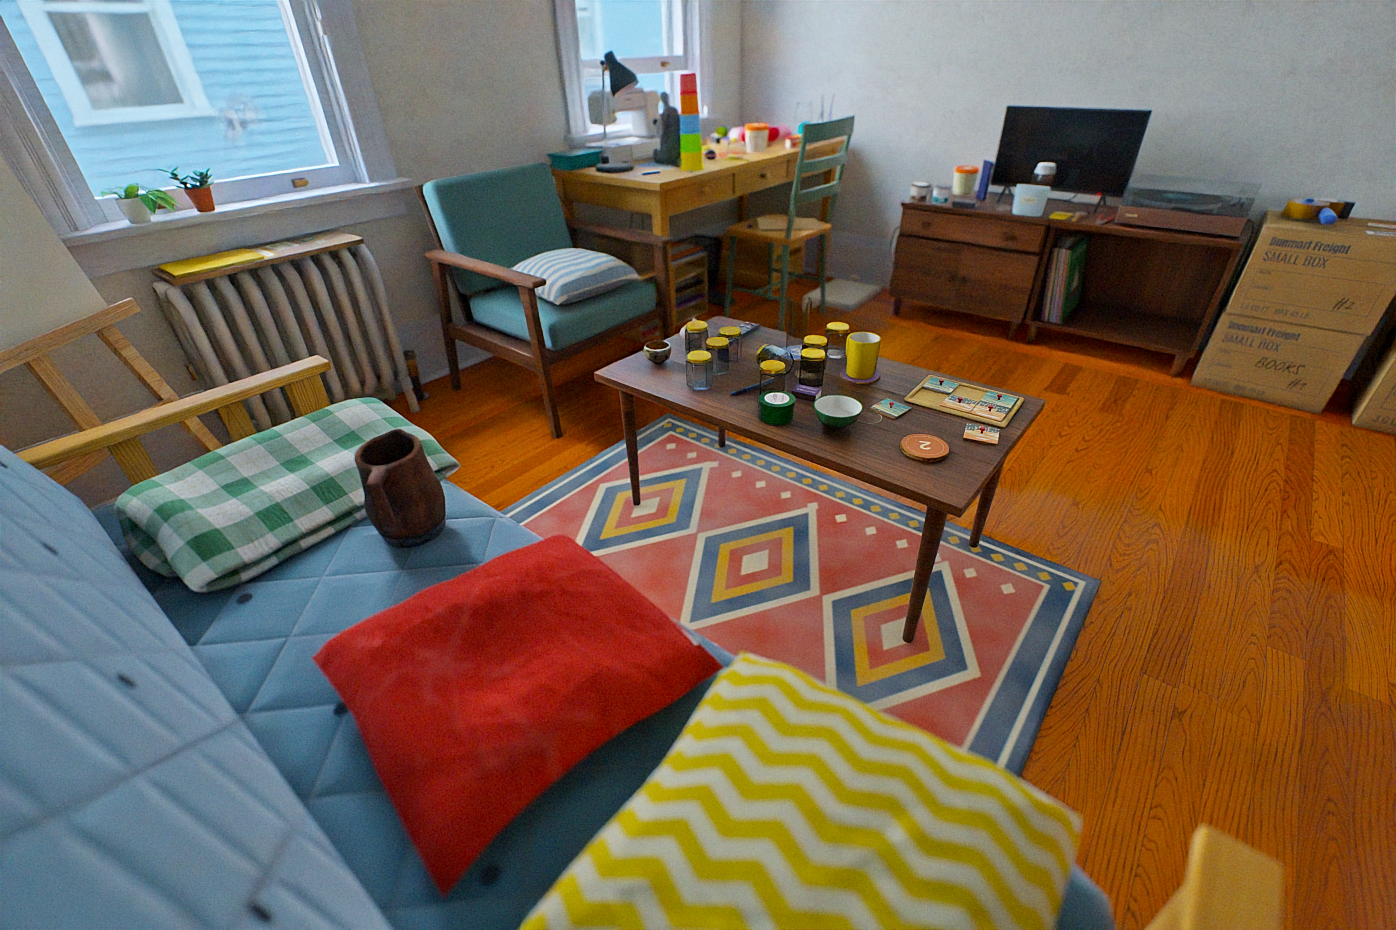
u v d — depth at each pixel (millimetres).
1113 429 2291
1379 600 1585
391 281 2506
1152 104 2598
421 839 680
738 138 3342
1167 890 1062
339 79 2126
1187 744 1278
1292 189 2454
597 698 774
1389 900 1043
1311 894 1053
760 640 1517
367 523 1200
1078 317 2877
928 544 1322
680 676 830
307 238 2153
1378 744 1269
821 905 528
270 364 2146
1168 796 1192
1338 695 1363
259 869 526
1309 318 2246
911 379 1647
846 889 537
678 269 3243
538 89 2713
